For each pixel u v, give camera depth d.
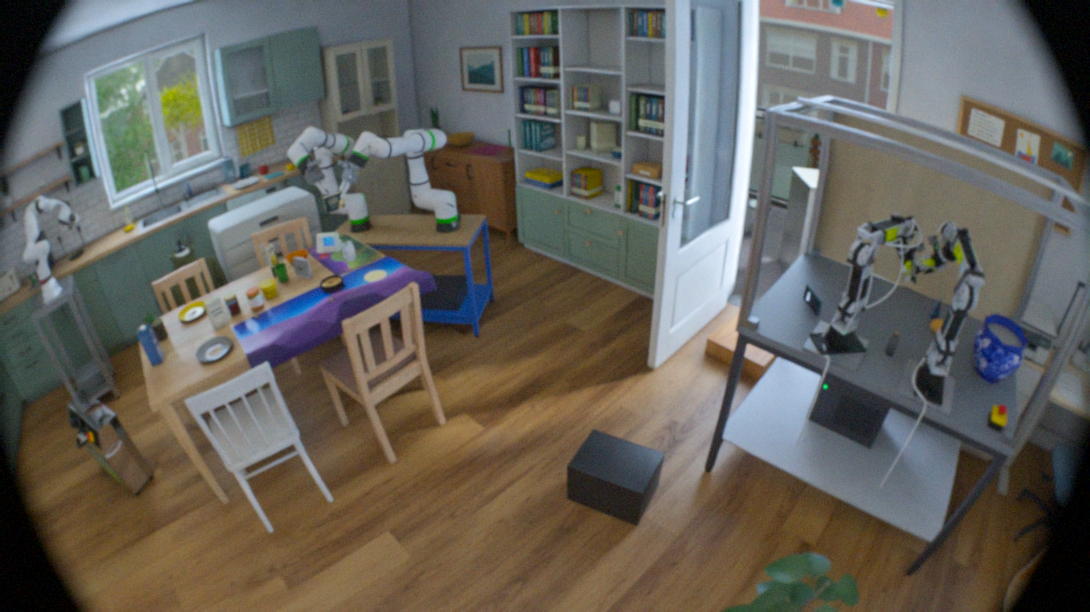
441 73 4.746
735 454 2.336
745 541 1.885
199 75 3.445
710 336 3.004
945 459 1.789
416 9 4.602
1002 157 1.363
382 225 3.285
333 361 2.379
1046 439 1.815
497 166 4.069
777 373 2.503
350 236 2.981
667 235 2.495
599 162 3.791
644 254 3.453
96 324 2.884
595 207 3.618
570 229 3.866
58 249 2.793
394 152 2.518
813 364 1.626
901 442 1.949
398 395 2.828
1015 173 1.362
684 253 2.700
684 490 2.176
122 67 2.839
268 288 2.317
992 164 1.444
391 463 2.366
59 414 2.418
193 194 3.759
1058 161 1.417
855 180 2.009
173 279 2.458
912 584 1.475
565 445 2.476
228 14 3.321
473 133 4.611
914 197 1.809
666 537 1.959
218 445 1.665
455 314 3.281
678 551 1.889
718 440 2.125
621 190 3.383
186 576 1.622
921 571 1.514
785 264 3.923
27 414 2.339
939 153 1.637
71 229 2.614
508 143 4.480
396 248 3.038
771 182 1.521
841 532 1.823
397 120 4.740
